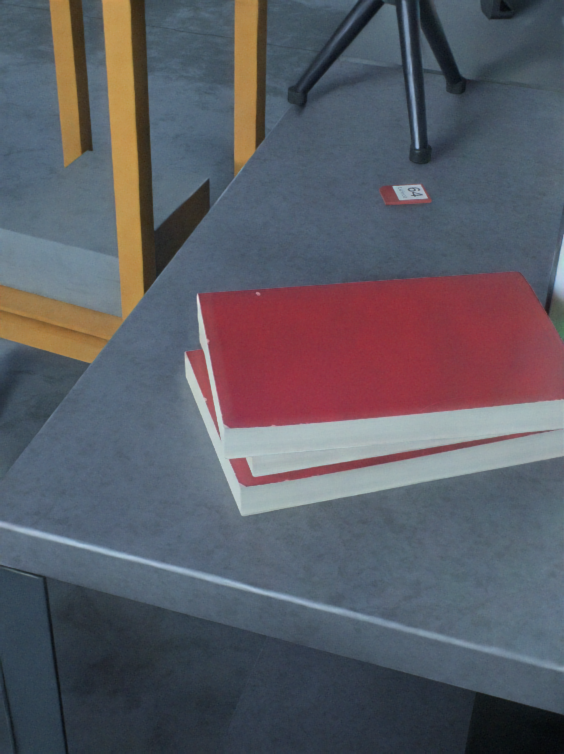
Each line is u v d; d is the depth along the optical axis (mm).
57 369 2006
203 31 3223
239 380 582
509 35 1070
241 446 558
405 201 824
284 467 576
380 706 1204
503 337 615
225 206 817
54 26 1870
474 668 524
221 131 2740
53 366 2012
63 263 1725
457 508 584
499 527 574
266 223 800
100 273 1708
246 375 586
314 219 806
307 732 1177
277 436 559
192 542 561
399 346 607
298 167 865
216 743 1426
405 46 863
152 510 578
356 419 561
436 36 919
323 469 582
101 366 669
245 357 597
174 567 549
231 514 577
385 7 1118
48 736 658
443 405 570
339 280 746
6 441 1856
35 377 1987
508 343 611
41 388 1964
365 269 757
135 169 1503
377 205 823
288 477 576
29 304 1763
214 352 600
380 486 592
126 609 1589
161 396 649
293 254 769
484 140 908
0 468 1806
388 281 653
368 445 568
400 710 1201
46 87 2909
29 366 2011
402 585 543
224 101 2870
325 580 544
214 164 2610
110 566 561
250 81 1786
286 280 744
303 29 3252
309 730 1179
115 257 1681
